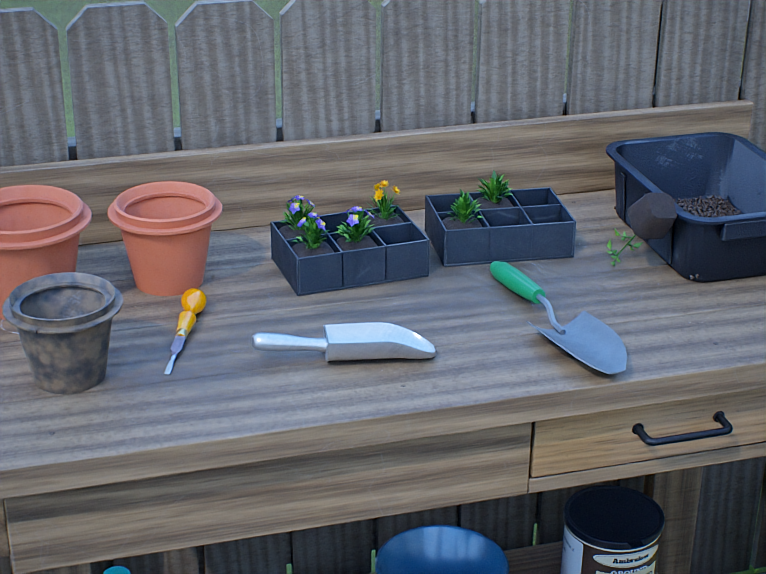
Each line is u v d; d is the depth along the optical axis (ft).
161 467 5.254
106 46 6.619
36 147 6.734
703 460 6.120
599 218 7.044
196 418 5.392
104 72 6.669
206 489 5.502
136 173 6.635
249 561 8.083
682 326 6.069
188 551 7.943
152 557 7.896
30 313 5.625
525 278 6.210
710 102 7.615
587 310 6.189
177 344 5.825
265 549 8.078
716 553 9.029
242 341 5.918
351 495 5.698
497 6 7.055
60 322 5.335
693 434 5.873
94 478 5.198
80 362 5.470
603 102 7.442
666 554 8.291
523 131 7.082
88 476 5.187
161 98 6.796
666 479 8.047
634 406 5.724
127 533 5.491
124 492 5.410
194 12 6.662
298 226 6.464
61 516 5.380
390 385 5.618
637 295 6.318
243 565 8.084
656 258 6.651
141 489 5.424
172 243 6.114
